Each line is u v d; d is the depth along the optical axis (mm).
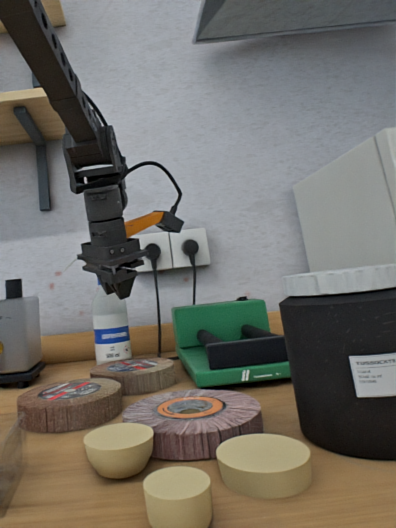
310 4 981
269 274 907
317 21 994
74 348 858
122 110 1013
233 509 251
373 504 237
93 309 755
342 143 971
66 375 723
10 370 656
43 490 303
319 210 787
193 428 341
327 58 1025
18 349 662
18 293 727
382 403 292
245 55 1035
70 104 470
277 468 264
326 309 320
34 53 390
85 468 334
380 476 267
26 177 982
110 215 581
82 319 900
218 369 513
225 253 921
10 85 1041
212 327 701
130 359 673
